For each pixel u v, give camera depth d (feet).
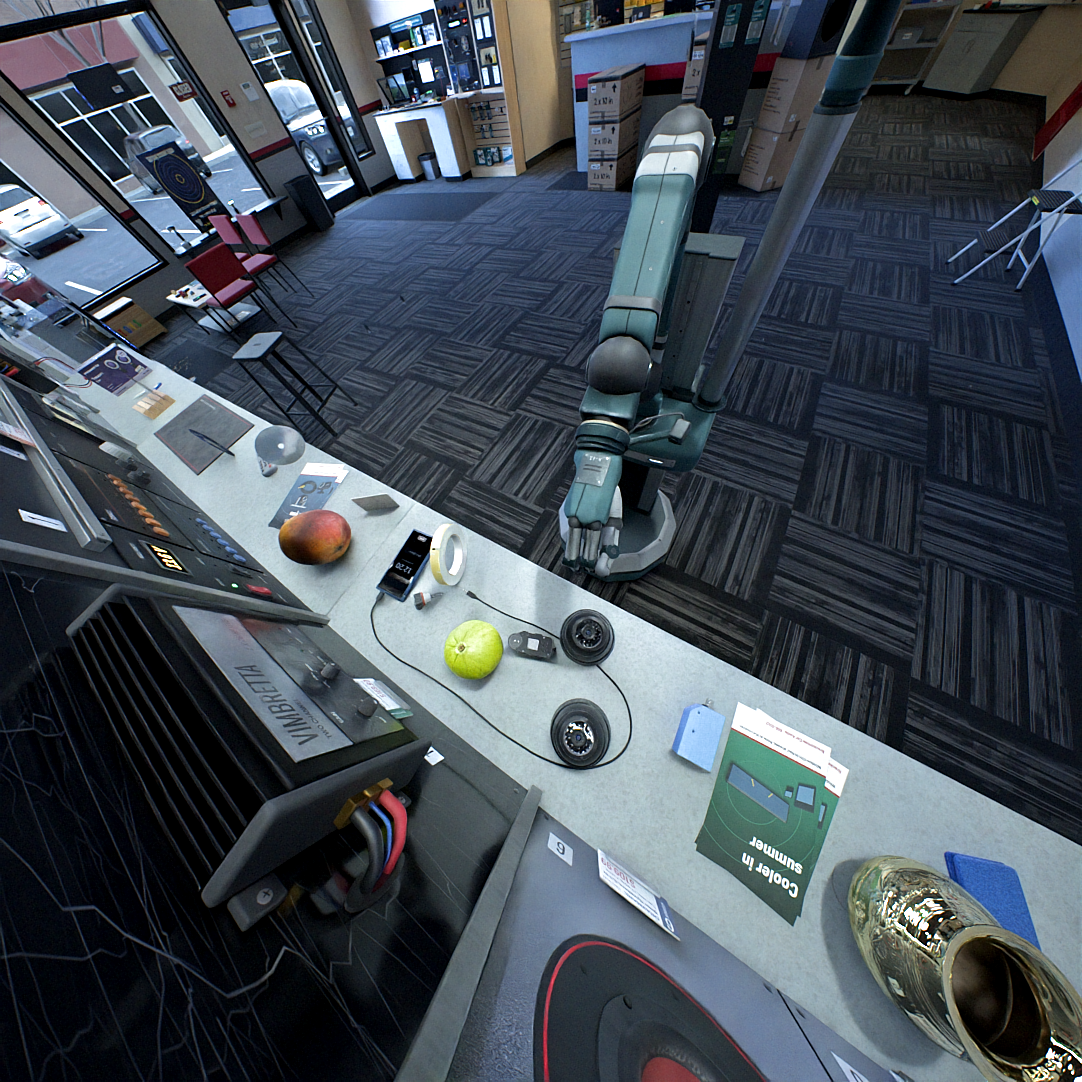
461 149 15.319
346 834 0.698
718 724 1.388
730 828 1.276
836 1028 0.989
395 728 0.944
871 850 1.184
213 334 11.505
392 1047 0.414
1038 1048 0.721
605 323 1.070
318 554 1.946
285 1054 0.355
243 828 0.481
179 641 0.713
